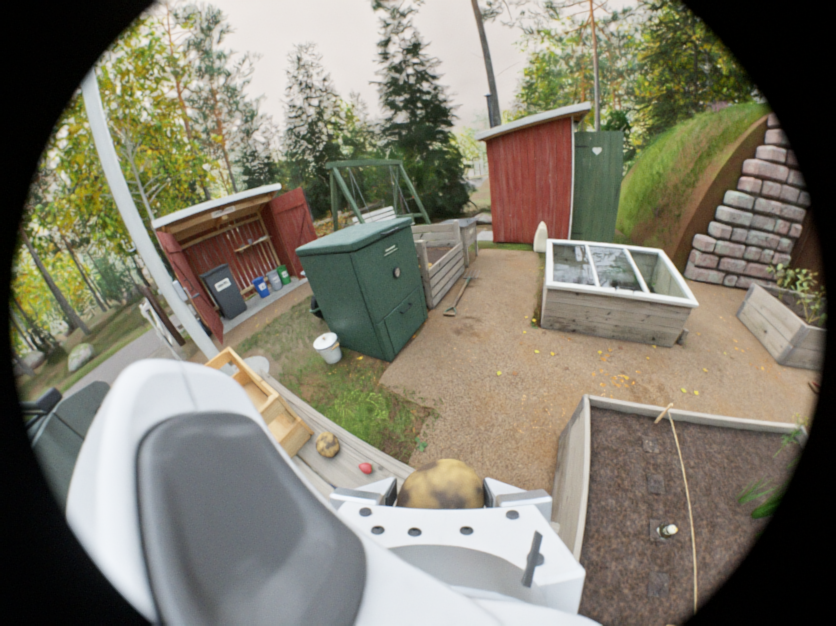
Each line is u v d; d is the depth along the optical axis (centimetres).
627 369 118.2
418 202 492.9
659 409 58.0
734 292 138.8
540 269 271.6
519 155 296.2
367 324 160.9
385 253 151.2
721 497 26.5
